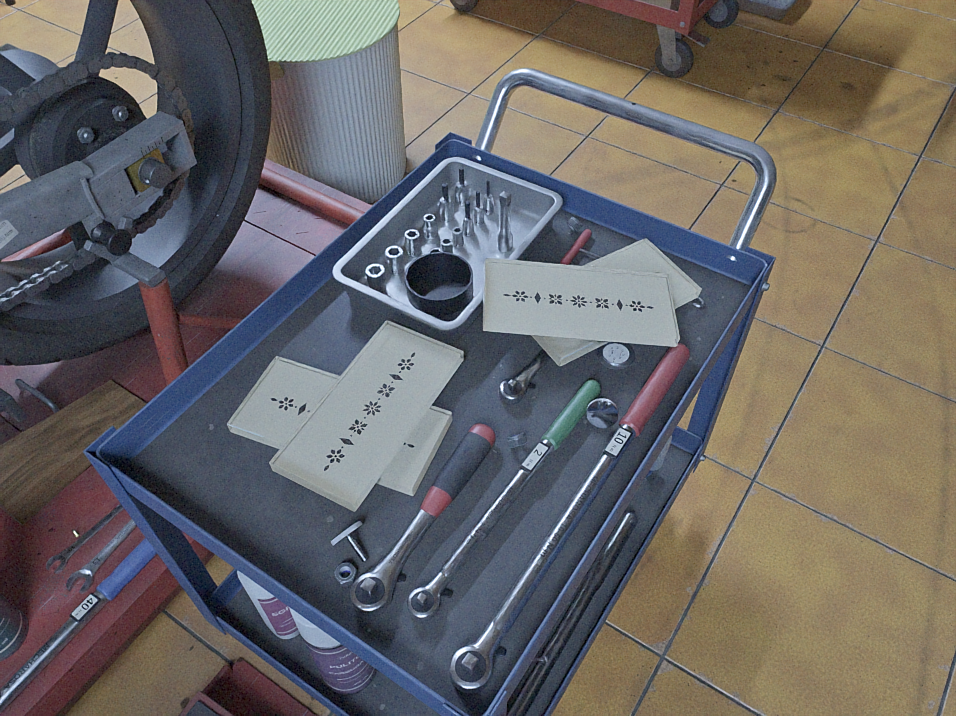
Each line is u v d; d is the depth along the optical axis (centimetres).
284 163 164.5
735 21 220.6
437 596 63.3
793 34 215.7
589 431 74.6
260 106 115.2
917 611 114.2
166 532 84.2
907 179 176.0
